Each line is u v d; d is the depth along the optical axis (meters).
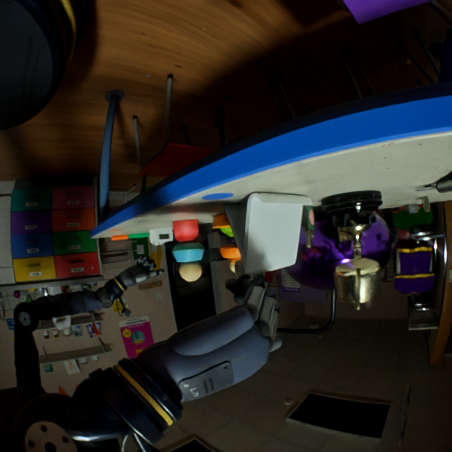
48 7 0.097
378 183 0.191
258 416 1.927
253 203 0.217
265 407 2.097
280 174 0.152
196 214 0.355
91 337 1.747
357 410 1.459
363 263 0.258
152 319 2.498
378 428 1.030
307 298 3.979
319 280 0.444
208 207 0.289
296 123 0.175
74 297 0.512
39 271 1.204
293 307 4.897
